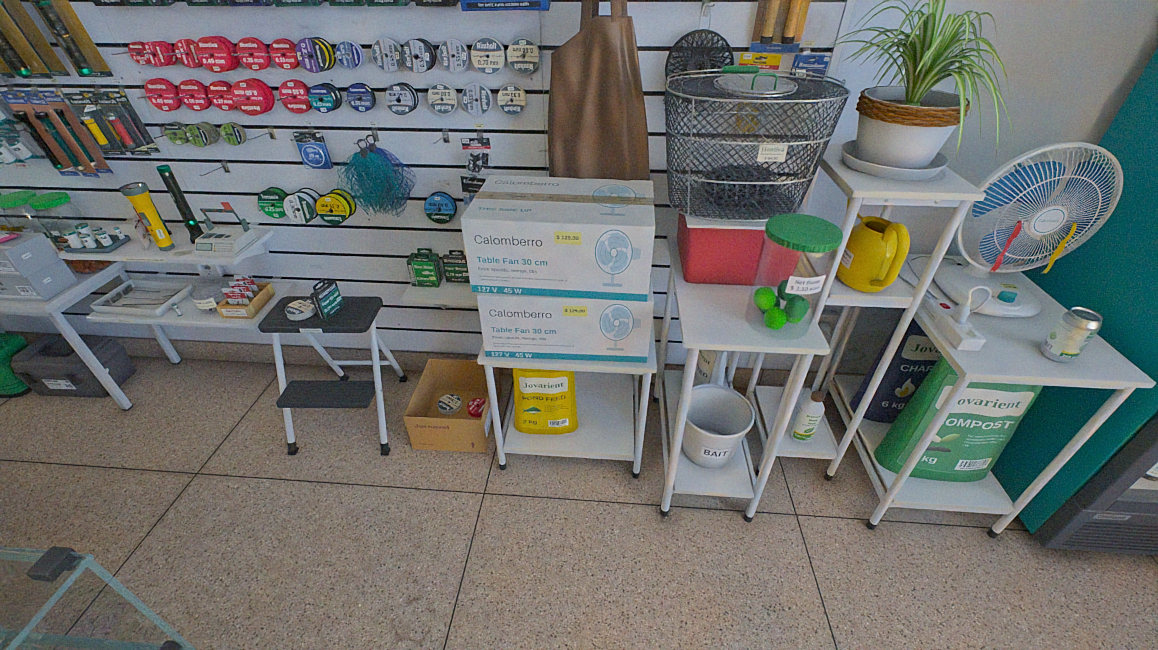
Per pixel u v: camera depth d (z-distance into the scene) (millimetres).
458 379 1966
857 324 1802
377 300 1690
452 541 1498
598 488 1643
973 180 1465
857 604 1348
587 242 1165
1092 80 1289
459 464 1722
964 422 1360
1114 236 1267
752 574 1415
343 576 1416
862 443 1786
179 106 1489
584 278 1226
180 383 2052
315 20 1333
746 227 1188
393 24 1324
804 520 1547
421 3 1230
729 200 1173
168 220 1764
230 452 1768
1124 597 1359
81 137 1564
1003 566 1429
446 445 1751
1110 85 1293
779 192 1341
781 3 1207
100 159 1612
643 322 1292
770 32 1227
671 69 1336
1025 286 1405
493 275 1249
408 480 1671
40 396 1996
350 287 1861
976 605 1345
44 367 1894
